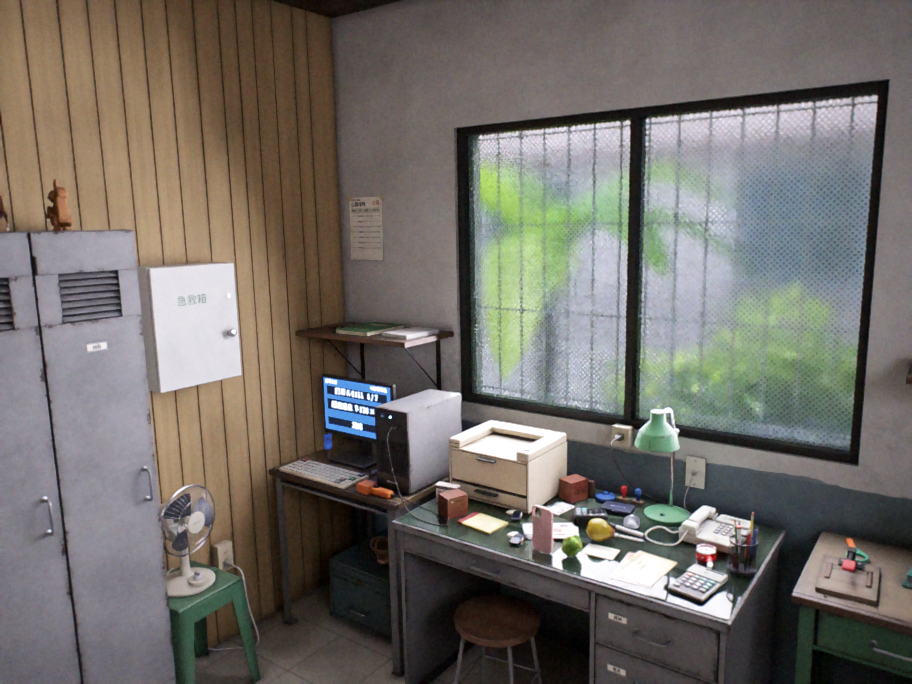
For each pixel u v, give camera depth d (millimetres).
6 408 1899
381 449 2846
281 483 3112
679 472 2645
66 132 2401
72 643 2099
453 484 2708
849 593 1951
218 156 2887
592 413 2860
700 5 2361
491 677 2832
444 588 2831
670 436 2355
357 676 2853
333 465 3156
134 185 2610
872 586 1986
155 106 2650
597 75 2604
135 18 2561
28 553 1977
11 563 1943
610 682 2155
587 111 2647
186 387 2857
